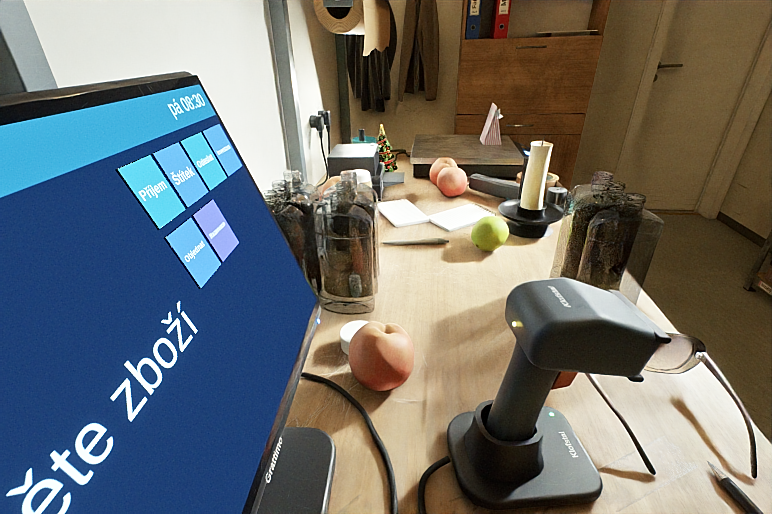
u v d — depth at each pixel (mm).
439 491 380
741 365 1711
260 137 812
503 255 784
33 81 322
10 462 139
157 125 259
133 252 211
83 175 197
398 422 447
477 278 711
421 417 453
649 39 2564
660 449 417
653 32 2545
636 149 2999
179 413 209
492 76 2503
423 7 2531
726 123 2857
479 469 377
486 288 682
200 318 243
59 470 151
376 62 2688
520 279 706
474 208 971
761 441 425
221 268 278
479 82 2527
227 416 241
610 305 320
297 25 999
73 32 396
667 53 2704
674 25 2631
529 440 362
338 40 1337
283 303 346
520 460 365
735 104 2799
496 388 488
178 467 199
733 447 419
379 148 1164
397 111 2935
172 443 200
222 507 218
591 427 440
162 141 259
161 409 199
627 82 2685
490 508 358
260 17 794
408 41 2607
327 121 1198
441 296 663
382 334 458
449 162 1111
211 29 627
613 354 305
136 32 475
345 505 370
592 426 441
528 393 343
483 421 405
